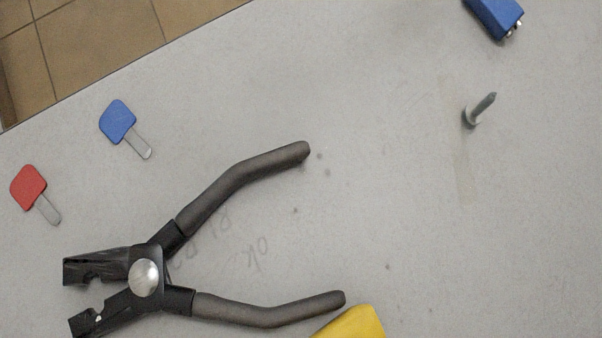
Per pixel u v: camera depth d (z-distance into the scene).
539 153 0.352
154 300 0.297
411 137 0.349
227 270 0.322
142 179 0.332
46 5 1.223
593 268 0.335
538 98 0.361
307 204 0.334
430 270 0.329
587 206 0.345
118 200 0.328
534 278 0.331
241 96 0.349
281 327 0.316
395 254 0.330
